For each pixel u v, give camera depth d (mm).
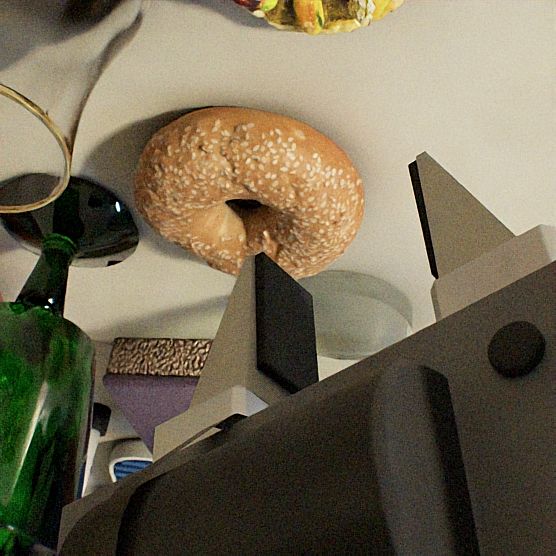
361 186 332
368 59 296
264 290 154
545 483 81
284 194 318
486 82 297
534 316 93
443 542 75
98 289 435
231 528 80
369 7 256
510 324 92
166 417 476
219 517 82
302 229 332
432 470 81
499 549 80
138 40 302
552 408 85
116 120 336
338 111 318
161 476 98
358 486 74
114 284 430
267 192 318
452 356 97
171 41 301
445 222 132
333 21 271
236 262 361
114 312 451
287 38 293
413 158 332
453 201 133
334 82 307
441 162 332
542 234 113
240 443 90
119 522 89
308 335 160
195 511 85
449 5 273
